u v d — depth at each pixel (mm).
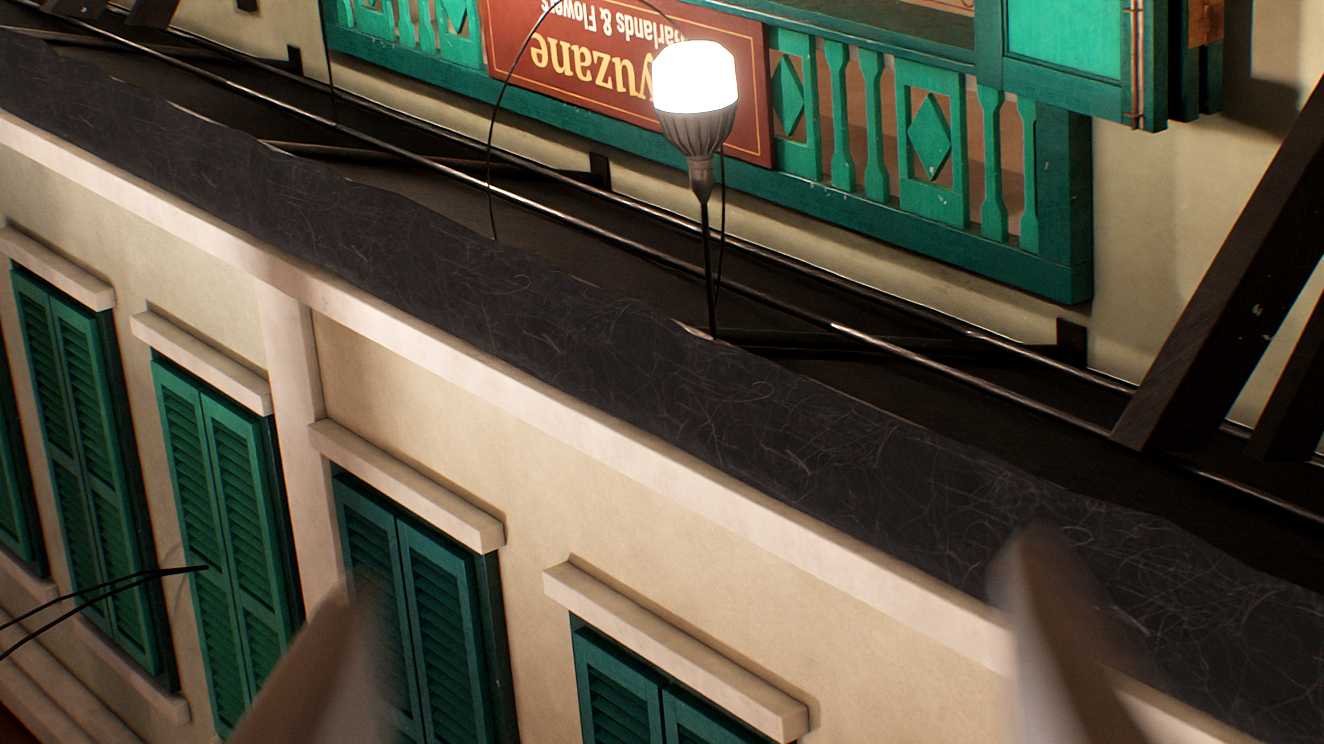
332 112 6356
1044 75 4259
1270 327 3797
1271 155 4204
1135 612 2677
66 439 10200
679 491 5917
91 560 10439
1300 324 4262
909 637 5554
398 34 7006
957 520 2901
